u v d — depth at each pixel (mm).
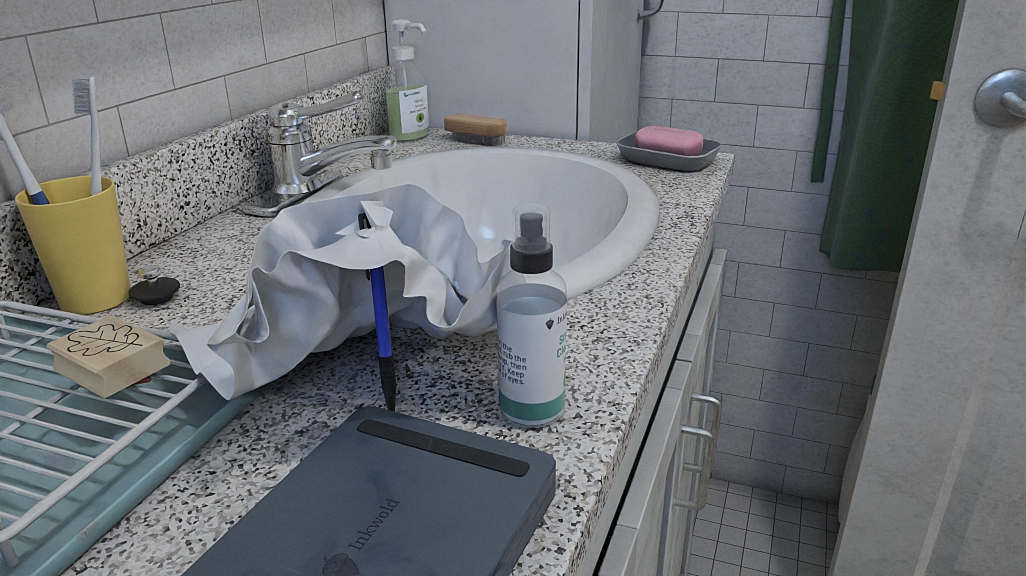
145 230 736
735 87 1324
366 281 486
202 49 798
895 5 1119
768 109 1320
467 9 1075
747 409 1585
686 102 1366
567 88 1071
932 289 913
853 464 1415
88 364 436
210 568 344
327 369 540
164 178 749
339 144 826
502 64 1090
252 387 453
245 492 424
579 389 512
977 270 886
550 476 401
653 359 552
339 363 547
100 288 617
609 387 513
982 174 841
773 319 1480
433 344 569
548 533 392
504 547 354
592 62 1051
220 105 836
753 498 1628
